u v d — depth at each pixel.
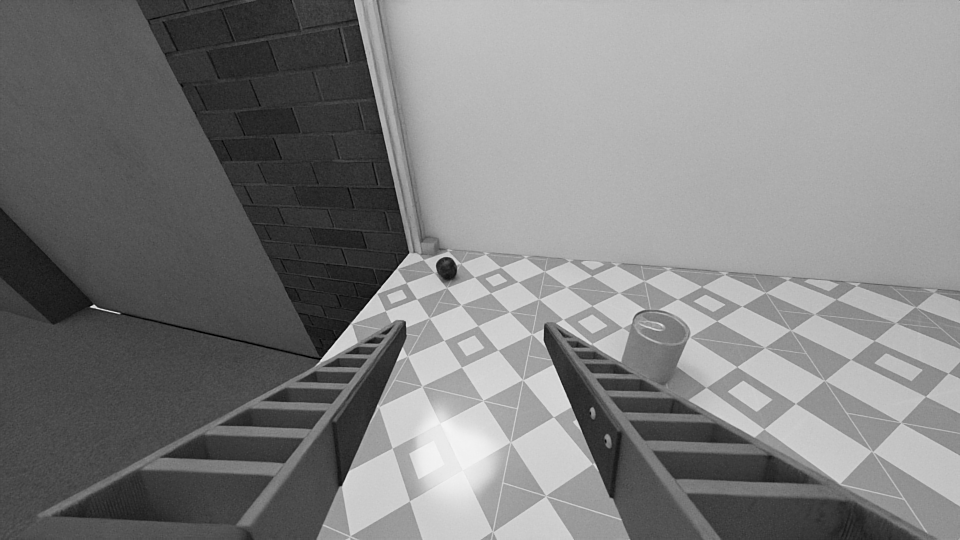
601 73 0.578
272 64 0.827
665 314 0.501
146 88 1.014
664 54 0.537
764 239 0.646
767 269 0.676
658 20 0.517
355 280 1.209
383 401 0.528
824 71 0.491
